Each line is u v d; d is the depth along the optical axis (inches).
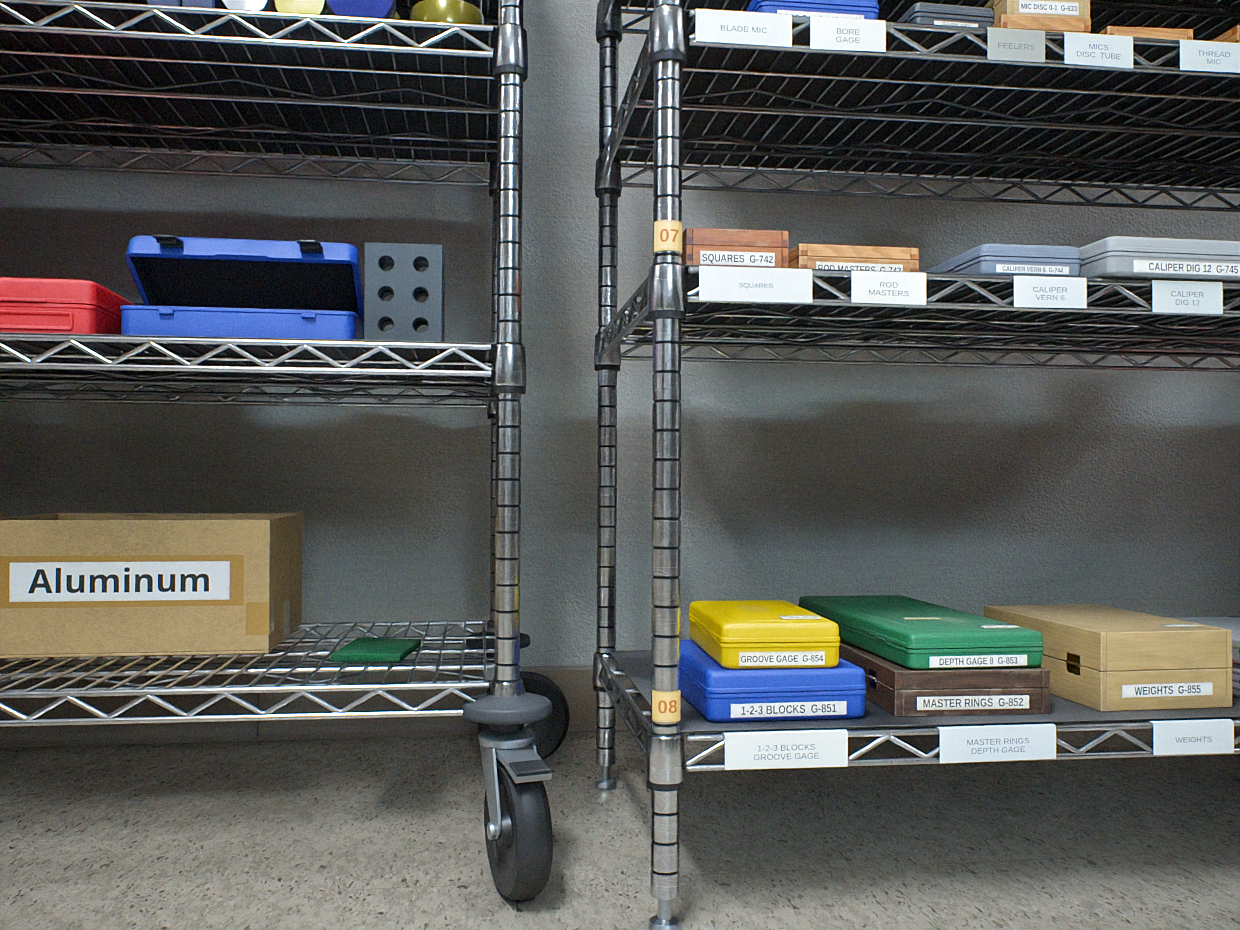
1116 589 69.41
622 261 65.43
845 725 37.09
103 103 48.79
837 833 46.09
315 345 39.16
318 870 41.45
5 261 60.77
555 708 56.70
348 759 57.93
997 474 68.44
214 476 62.12
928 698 38.58
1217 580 70.36
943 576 67.88
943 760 37.01
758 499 66.36
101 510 61.28
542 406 64.67
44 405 60.95
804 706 37.71
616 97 53.14
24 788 52.24
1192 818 48.38
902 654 39.27
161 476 61.73
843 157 49.06
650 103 42.08
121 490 61.44
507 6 40.26
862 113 43.20
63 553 44.98
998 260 38.10
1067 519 69.03
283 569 49.96
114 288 61.53
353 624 55.72
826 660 37.99
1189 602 70.08
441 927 36.22
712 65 41.22
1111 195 69.72
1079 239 69.39
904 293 37.04
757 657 37.74
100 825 46.71
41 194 61.07
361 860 42.56
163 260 42.79
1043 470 68.86
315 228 63.05
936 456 67.92
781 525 66.53
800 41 38.94
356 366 47.25
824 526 66.89
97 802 50.03
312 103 47.90
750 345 48.38
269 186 62.73
